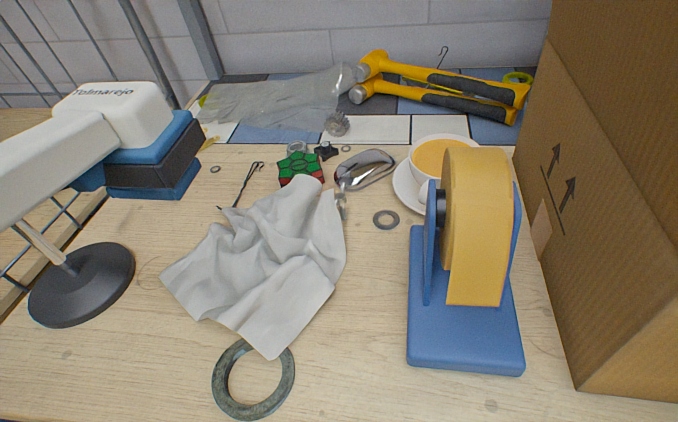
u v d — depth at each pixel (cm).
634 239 25.3
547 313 39.1
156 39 86.9
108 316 44.2
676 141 20.7
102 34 87.7
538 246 43.7
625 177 26.6
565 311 35.8
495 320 36.1
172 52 88.5
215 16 80.8
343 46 81.6
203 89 84.7
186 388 37.3
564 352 35.9
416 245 43.5
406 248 47.0
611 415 32.1
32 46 93.0
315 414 34.4
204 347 40.2
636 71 24.4
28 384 39.3
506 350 33.9
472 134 62.4
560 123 38.3
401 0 73.2
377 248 47.5
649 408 32.2
